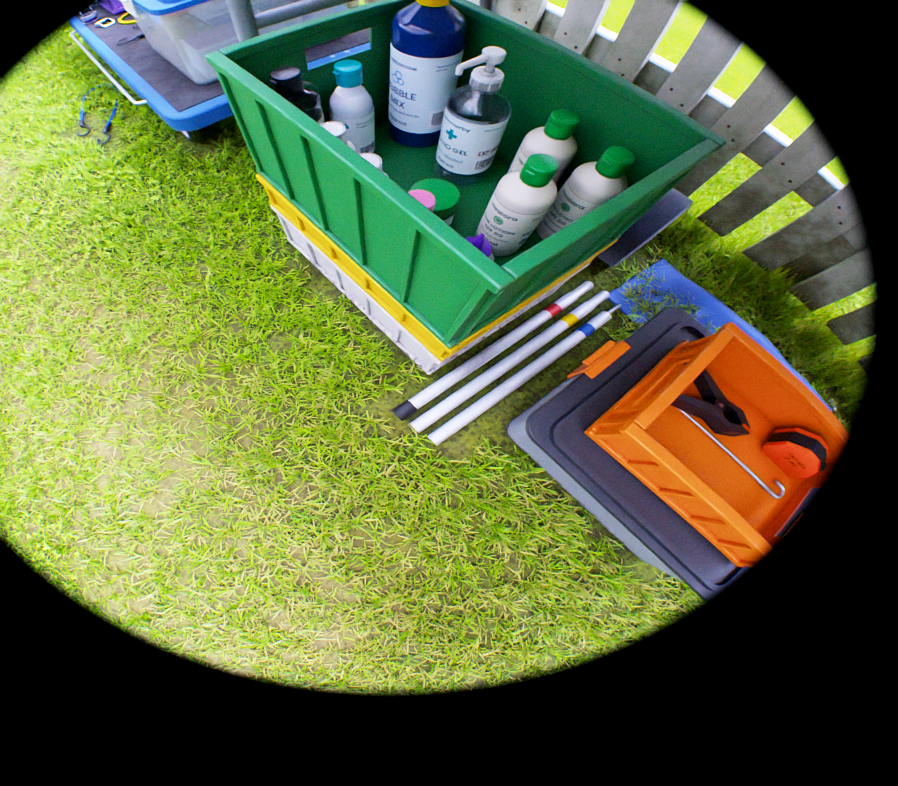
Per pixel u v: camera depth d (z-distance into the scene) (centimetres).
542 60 40.8
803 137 49.7
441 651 49.4
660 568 47.9
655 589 52.7
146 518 55.8
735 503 40.5
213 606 51.3
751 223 81.0
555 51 38.5
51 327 68.8
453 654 48.8
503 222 43.4
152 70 72.2
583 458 44.2
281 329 69.1
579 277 75.4
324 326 70.1
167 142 87.9
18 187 82.5
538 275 37.1
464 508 57.9
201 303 71.5
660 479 39.4
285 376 65.1
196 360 67.0
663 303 73.1
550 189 39.4
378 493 58.6
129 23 81.4
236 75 35.1
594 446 44.8
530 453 58.5
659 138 37.6
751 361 41.2
